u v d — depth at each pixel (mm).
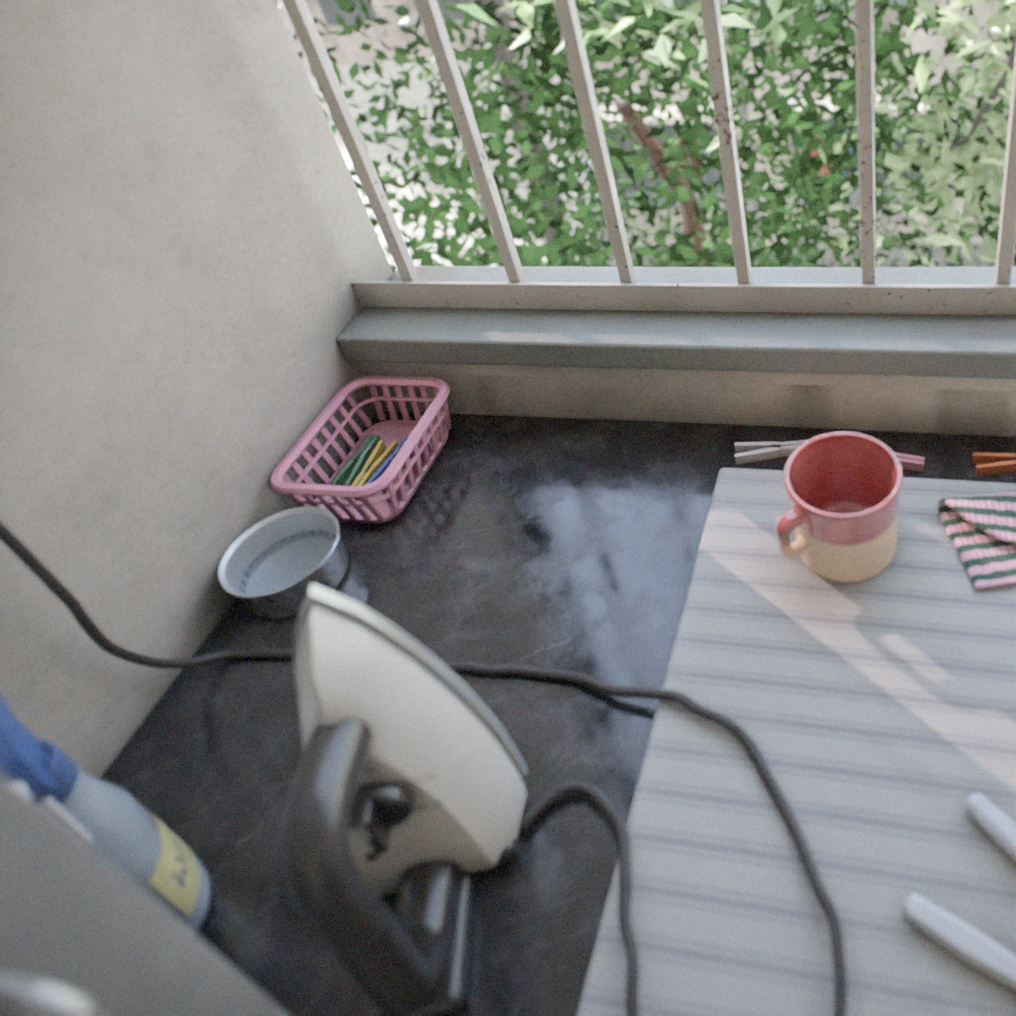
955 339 756
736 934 503
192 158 705
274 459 796
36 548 592
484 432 887
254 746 644
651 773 579
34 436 589
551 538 764
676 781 573
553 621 696
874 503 716
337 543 745
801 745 582
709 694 618
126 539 656
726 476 782
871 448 686
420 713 481
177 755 646
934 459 786
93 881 308
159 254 677
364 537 792
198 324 712
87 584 628
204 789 623
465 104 754
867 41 655
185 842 596
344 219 883
